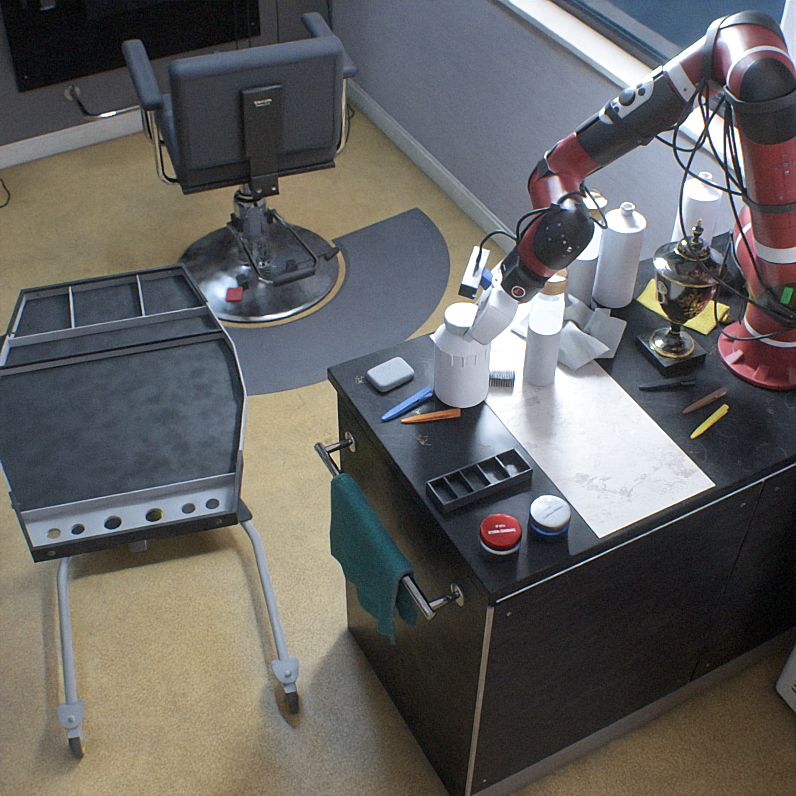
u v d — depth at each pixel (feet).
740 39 5.360
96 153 14.224
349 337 11.551
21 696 8.484
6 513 9.831
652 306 7.621
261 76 9.584
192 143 9.944
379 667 8.522
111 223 13.080
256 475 10.204
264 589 8.992
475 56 11.900
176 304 8.253
